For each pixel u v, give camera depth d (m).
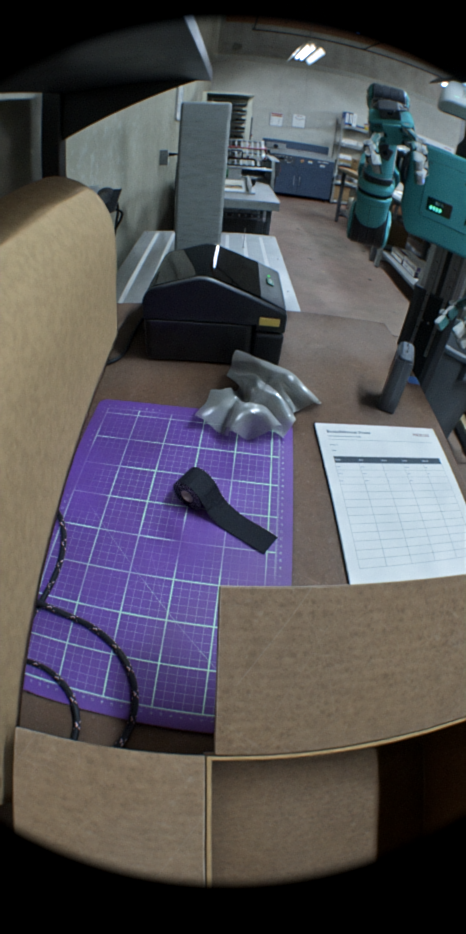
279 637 0.221
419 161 0.341
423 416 0.661
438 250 0.952
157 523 0.481
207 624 0.400
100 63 0.253
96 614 0.394
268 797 0.264
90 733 0.303
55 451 0.349
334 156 5.659
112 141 0.955
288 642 0.220
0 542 0.234
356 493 0.528
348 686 0.212
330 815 0.245
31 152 0.517
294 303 1.118
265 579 0.441
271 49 6.390
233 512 0.496
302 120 5.123
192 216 0.742
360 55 6.162
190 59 0.280
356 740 0.199
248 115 2.929
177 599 0.417
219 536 0.475
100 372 0.495
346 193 5.935
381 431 0.615
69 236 0.329
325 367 0.730
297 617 0.225
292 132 5.348
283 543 0.474
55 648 0.360
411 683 0.212
